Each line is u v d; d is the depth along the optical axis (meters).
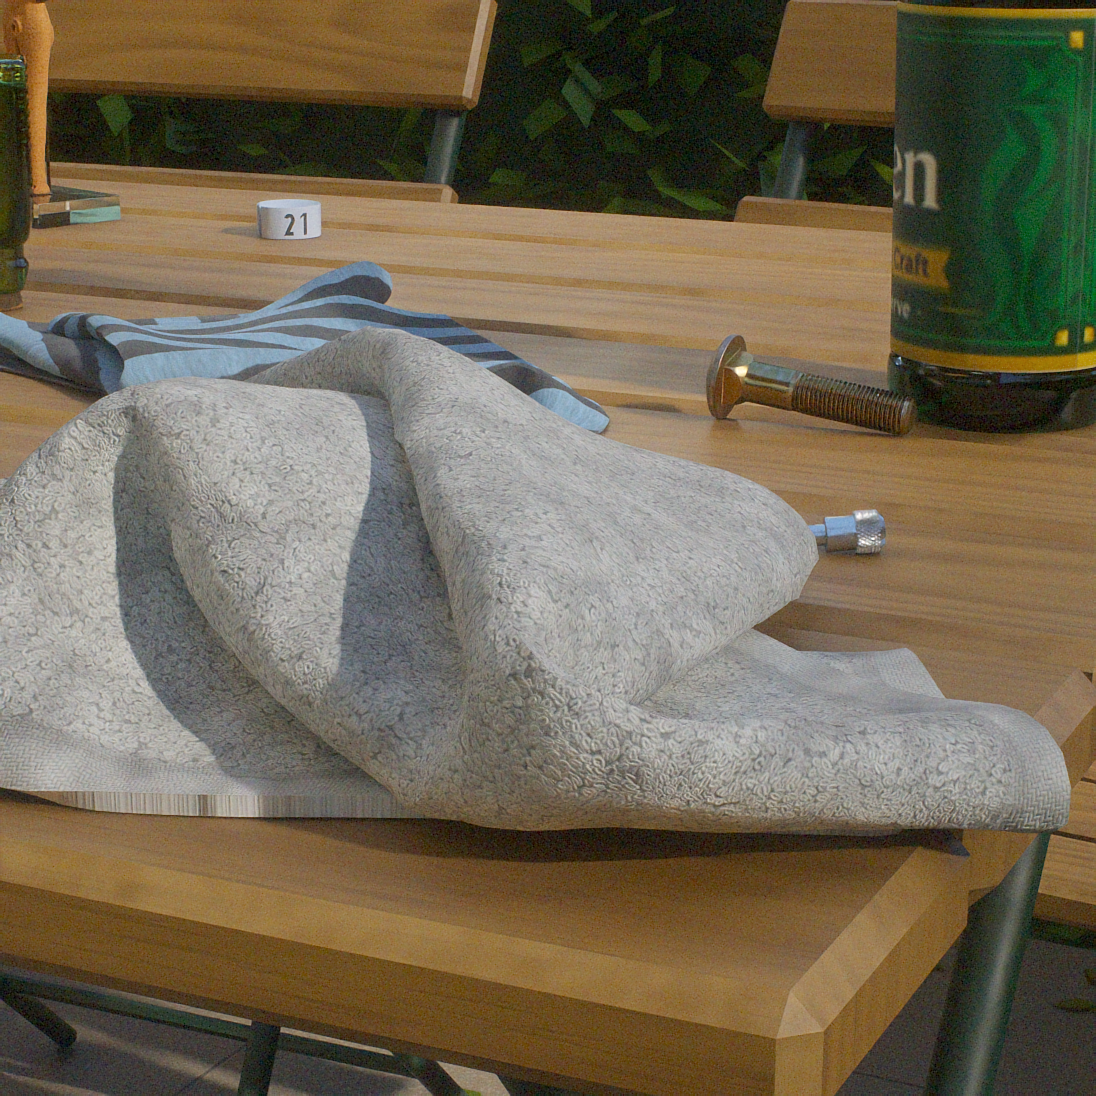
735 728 0.375
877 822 0.386
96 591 0.437
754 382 0.681
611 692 0.392
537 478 0.424
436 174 1.539
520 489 0.414
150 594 0.445
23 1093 1.894
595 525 0.414
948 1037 0.839
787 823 0.382
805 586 0.536
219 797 0.407
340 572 0.423
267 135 2.394
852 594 0.530
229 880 0.383
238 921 0.379
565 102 2.246
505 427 0.443
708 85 2.181
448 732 0.397
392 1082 1.915
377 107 2.333
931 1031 1.999
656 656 0.399
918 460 0.646
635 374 0.749
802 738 0.379
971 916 0.855
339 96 1.562
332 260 0.955
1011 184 0.654
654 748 0.369
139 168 1.604
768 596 0.449
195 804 0.407
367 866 0.389
